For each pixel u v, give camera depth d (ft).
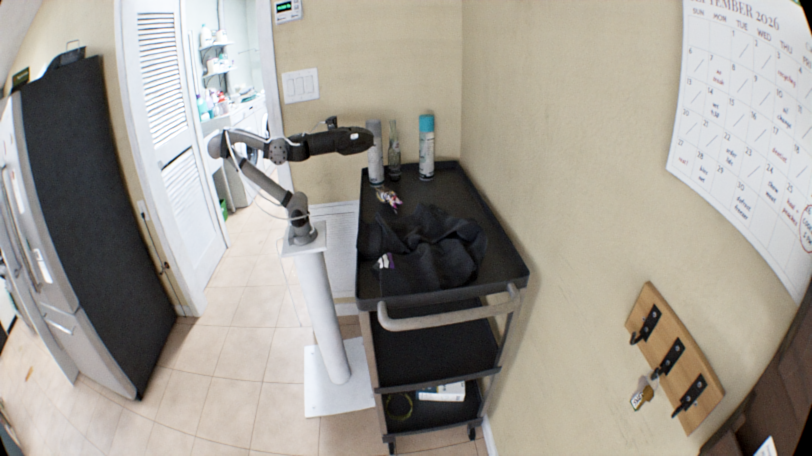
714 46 0.415
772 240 0.248
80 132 2.279
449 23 3.525
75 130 2.137
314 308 3.521
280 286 6.397
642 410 0.927
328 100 3.859
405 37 3.575
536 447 2.084
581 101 1.481
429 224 2.816
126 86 2.978
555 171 1.903
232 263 7.102
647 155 0.994
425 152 3.676
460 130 4.271
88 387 2.852
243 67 13.185
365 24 3.436
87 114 2.404
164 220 4.400
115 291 3.222
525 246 2.486
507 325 2.426
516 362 2.687
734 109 0.395
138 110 3.422
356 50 3.588
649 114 0.935
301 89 3.705
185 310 5.302
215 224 7.047
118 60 2.697
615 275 1.296
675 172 0.790
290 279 6.601
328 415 3.930
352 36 3.492
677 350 0.722
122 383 2.868
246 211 9.554
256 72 14.444
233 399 3.942
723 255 0.538
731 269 0.487
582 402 1.512
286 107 3.815
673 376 0.723
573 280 1.738
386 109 4.019
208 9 8.738
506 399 2.908
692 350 0.635
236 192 9.454
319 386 4.317
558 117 1.773
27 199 1.049
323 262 3.390
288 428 3.676
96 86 2.521
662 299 0.891
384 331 3.280
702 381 0.530
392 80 3.837
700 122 0.599
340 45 3.528
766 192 0.278
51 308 1.902
